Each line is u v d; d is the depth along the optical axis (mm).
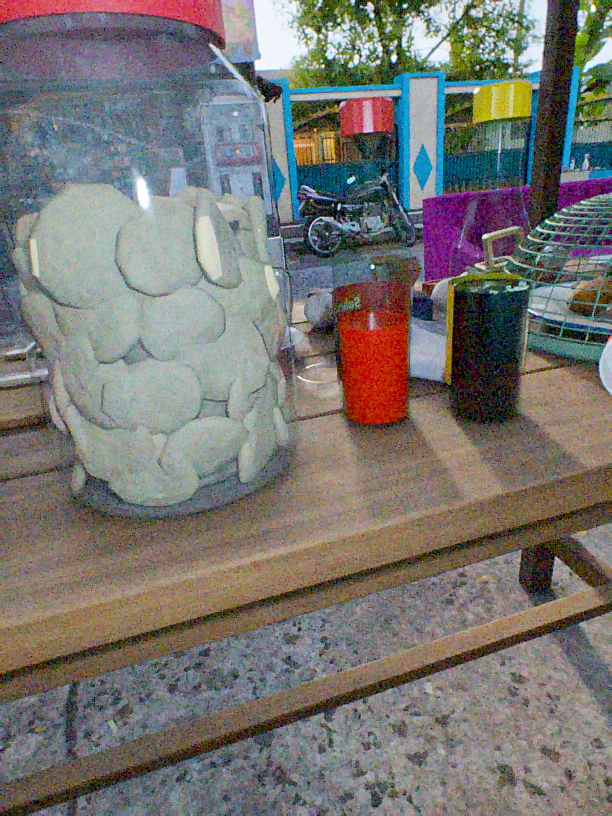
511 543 369
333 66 9189
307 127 12289
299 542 254
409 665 768
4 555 265
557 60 1749
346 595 340
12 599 234
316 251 6862
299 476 313
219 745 696
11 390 487
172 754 677
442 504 273
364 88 8493
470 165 9702
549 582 1155
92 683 1030
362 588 342
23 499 316
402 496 283
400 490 289
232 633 323
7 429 422
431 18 9925
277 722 713
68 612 227
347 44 9132
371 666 772
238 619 320
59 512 298
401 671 760
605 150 10700
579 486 295
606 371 388
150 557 253
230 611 316
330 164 8969
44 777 661
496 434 341
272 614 327
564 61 1757
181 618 247
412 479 299
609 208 475
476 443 332
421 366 432
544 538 377
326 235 6800
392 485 295
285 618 332
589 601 851
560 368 442
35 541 274
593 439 324
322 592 333
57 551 264
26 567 254
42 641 229
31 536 279
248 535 263
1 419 419
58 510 301
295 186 8717
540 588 1154
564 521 377
